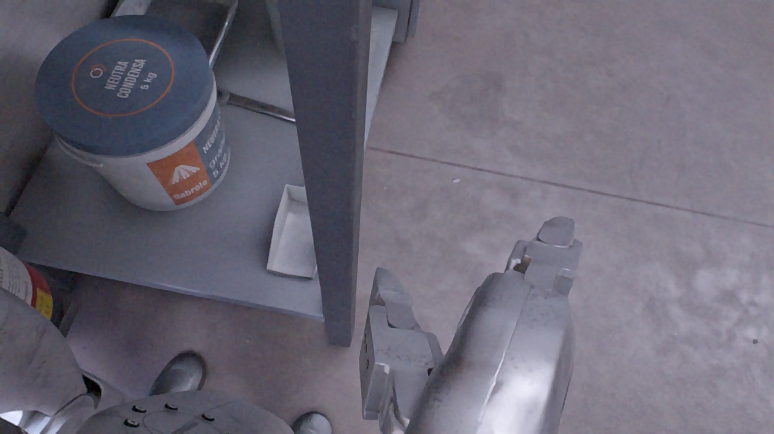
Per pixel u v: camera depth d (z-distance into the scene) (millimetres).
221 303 944
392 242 1017
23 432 220
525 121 1162
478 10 1298
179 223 811
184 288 768
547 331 164
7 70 765
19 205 806
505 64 1229
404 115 1147
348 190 397
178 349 904
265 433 289
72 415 504
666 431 901
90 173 837
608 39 1286
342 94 296
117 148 630
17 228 765
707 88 1240
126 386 873
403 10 1036
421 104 1163
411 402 166
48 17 826
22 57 789
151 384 877
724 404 927
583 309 985
